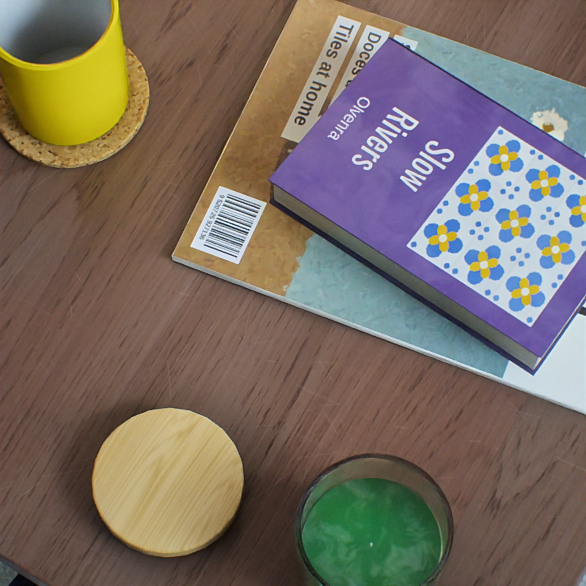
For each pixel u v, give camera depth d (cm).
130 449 85.7
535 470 86.9
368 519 80.3
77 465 87.0
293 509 86.0
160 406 88.5
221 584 84.2
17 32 92.8
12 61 86.1
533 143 91.3
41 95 88.7
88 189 94.2
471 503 86.1
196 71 97.6
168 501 84.5
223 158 94.3
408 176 90.4
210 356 89.7
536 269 88.0
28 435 87.7
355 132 91.6
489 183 90.2
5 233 93.0
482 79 96.6
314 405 88.5
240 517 85.8
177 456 85.5
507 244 88.6
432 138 91.5
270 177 90.4
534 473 86.8
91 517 85.8
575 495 86.2
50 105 89.7
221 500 84.5
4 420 88.1
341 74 96.8
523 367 88.6
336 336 90.2
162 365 89.5
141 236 92.9
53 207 93.7
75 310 90.9
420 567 79.1
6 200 93.9
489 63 97.1
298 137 94.9
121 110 94.8
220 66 97.7
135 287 91.5
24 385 89.0
